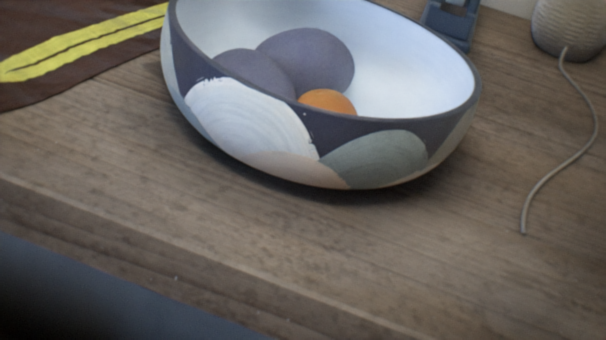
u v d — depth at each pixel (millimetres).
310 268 575
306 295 554
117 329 1391
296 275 565
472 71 709
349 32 809
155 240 570
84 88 708
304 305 556
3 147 613
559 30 992
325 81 722
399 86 781
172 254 570
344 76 730
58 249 591
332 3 806
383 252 608
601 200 744
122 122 676
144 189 608
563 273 637
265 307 564
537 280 622
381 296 567
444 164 735
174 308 1354
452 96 733
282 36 734
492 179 732
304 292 555
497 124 824
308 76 719
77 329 1410
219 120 621
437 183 706
